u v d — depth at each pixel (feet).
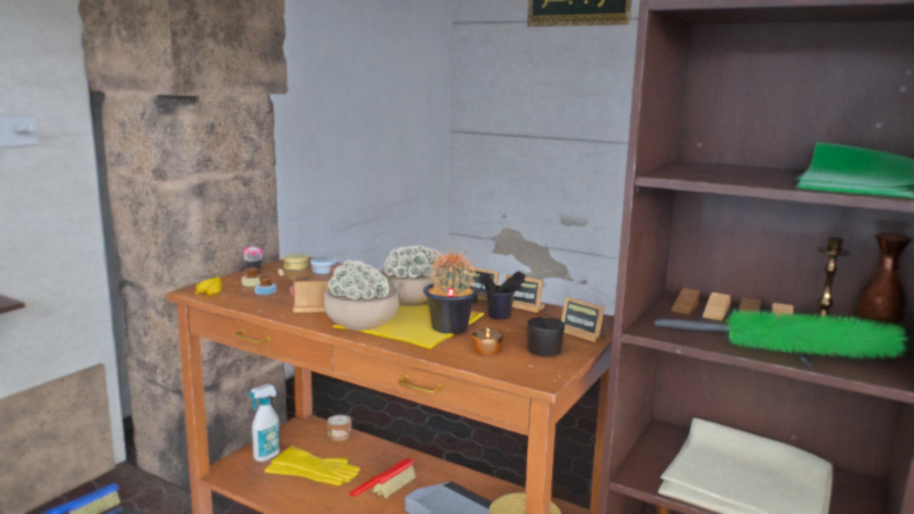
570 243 13.550
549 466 5.194
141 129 7.299
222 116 7.480
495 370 5.271
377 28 11.894
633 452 5.917
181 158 7.246
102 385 8.249
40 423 7.660
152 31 6.902
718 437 5.999
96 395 8.200
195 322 6.914
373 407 10.286
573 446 9.319
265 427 7.691
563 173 13.341
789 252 5.649
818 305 5.615
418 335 5.936
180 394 7.876
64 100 7.471
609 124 12.697
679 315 5.607
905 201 4.102
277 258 8.503
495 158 14.026
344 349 5.944
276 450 7.879
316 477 7.468
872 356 4.610
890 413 5.500
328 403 10.379
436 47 13.546
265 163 8.132
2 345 7.273
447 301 5.855
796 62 5.360
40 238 7.457
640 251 5.322
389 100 12.475
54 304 7.692
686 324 5.197
